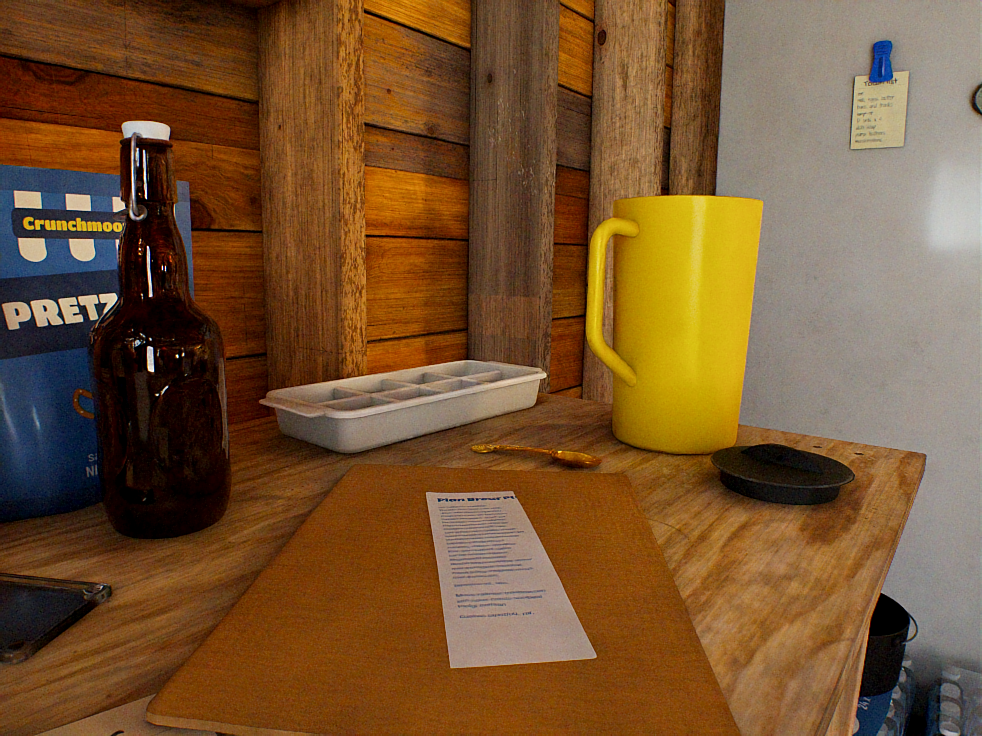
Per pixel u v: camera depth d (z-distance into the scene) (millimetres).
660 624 295
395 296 1025
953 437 1251
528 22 1015
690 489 483
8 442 389
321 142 737
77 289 429
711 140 1674
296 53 746
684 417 559
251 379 842
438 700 242
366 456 554
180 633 288
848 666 282
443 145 1069
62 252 427
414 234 1041
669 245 537
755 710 243
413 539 382
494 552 366
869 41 1254
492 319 1130
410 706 239
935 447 1272
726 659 275
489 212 1107
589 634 287
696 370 550
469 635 285
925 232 1240
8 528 392
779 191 1396
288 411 553
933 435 1272
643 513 424
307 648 272
